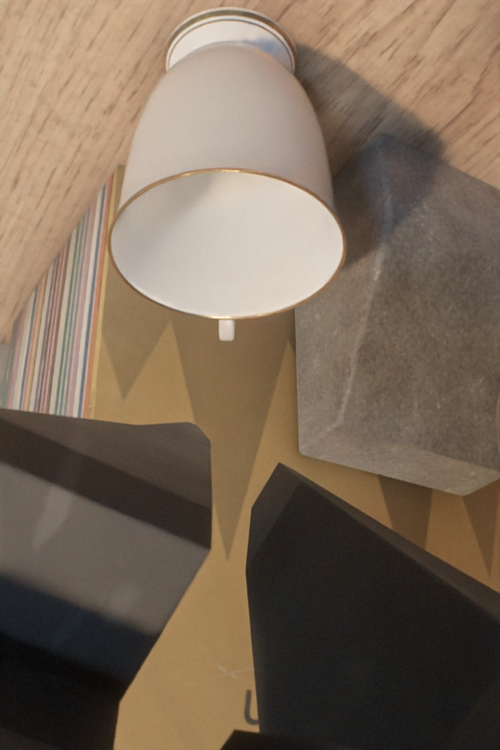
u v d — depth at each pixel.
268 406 0.405
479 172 0.429
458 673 0.088
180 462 0.094
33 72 0.373
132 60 0.369
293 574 0.128
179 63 0.332
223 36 0.347
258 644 0.129
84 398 0.371
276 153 0.296
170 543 0.068
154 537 0.068
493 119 0.399
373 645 0.103
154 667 0.321
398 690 0.096
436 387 0.396
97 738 0.070
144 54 0.366
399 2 0.345
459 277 0.399
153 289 0.344
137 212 0.342
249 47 0.335
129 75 0.376
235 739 0.078
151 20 0.351
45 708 0.070
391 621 0.102
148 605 0.071
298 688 0.115
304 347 0.414
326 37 0.360
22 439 0.069
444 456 0.401
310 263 0.344
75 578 0.069
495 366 0.412
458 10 0.348
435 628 0.094
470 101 0.390
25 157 0.416
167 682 0.321
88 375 0.373
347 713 0.103
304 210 0.356
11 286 0.504
